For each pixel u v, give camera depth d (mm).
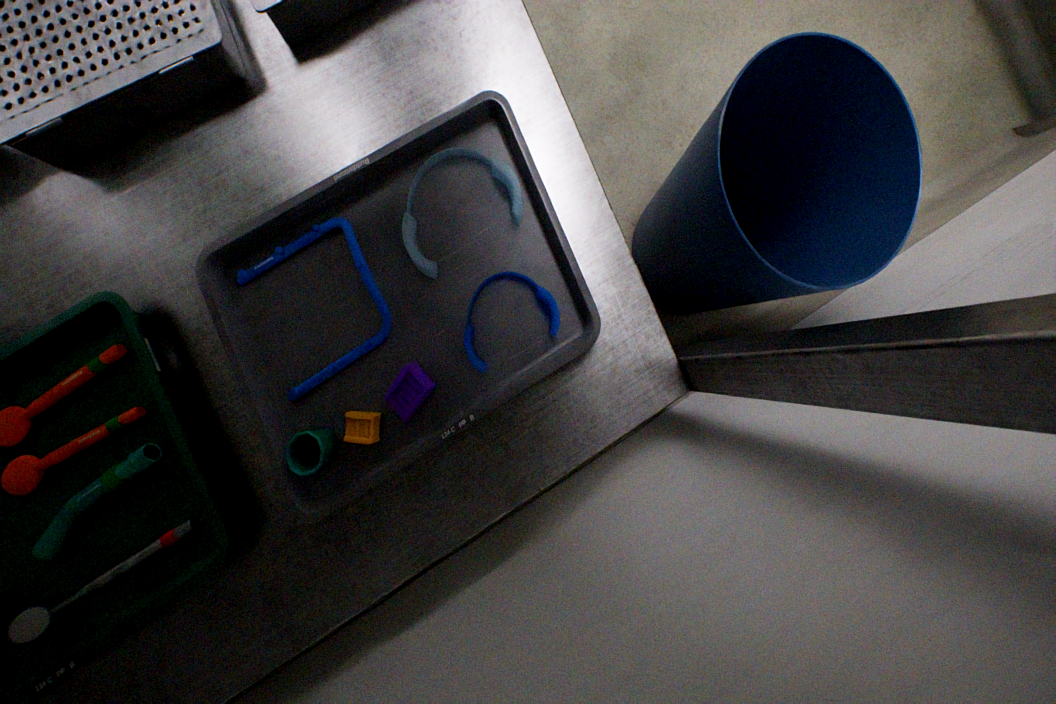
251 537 313
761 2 658
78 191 319
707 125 376
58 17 289
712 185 351
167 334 317
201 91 321
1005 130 676
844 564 164
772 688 138
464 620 299
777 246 521
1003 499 151
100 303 295
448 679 246
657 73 638
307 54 337
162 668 303
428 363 326
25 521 299
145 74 291
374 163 315
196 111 329
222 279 315
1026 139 657
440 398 325
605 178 622
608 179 623
